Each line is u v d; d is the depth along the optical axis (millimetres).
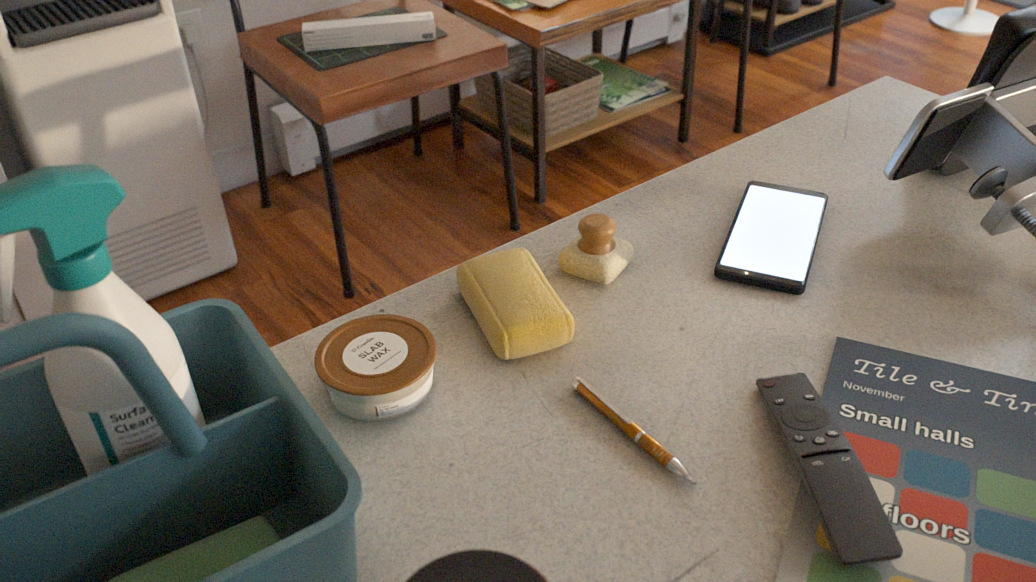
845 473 566
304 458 549
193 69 2177
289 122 2302
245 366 612
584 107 2284
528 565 412
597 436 634
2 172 1470
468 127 2612
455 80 1884
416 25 1902
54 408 582
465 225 2207
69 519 503
